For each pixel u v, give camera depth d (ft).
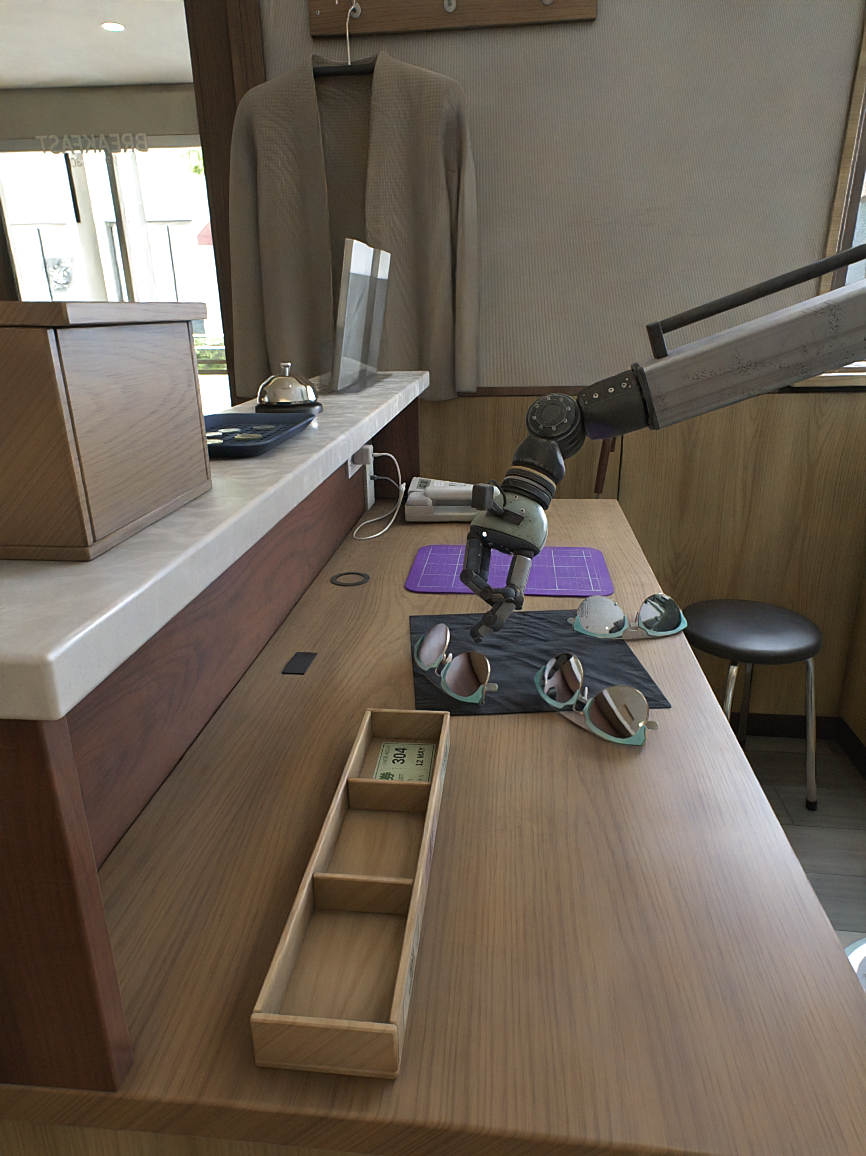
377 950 1.538
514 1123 1.234
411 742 2.258
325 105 5.266
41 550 1.305
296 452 2.257
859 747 6.272
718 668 6.627
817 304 2.483
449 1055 1.343
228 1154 1.366
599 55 5.186
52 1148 1.414
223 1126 1.292
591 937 1.581
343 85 5.192
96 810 1.793
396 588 3.537
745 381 2.578
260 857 1.826
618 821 1.927
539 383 5.964
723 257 5.516
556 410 2.713
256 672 2.747
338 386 3.713
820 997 1.446
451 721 2.398
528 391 5.986
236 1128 1.290
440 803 1.998
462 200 5.087
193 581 1.375
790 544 6.179
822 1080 1.298
